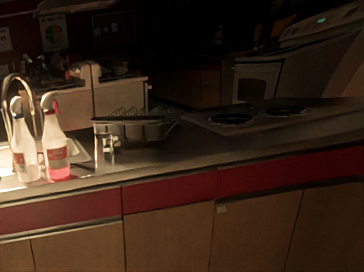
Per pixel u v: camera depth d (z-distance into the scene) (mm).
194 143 1268
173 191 1206
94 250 1296
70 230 1246
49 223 1224
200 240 1318
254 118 1428
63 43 8518
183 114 1721
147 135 1317
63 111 3593
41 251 1278
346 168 1221
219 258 1370
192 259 1358
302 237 1359
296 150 1148
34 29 8319
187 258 1354
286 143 1132
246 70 4015
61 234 1250
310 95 3735
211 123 1433
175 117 1568
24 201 1174
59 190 1142
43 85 4324
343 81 2182
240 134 1288
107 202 1204
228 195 1234
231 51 4856
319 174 1225
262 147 1131
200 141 1279
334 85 2218
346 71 2172
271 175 1210
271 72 3648
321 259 1420
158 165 1130
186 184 1197
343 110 1308
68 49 8604
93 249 1294
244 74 4068
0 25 8210
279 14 7229
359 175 1257
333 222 1332
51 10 3568
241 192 1233
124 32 8497
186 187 1203
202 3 8322
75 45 8573
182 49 6306
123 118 1390
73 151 1544
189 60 5003
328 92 2246
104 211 1220
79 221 1231
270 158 1179
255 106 1621
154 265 1355
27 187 1127
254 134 1264
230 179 1203
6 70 8551
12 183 1180
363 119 1208
